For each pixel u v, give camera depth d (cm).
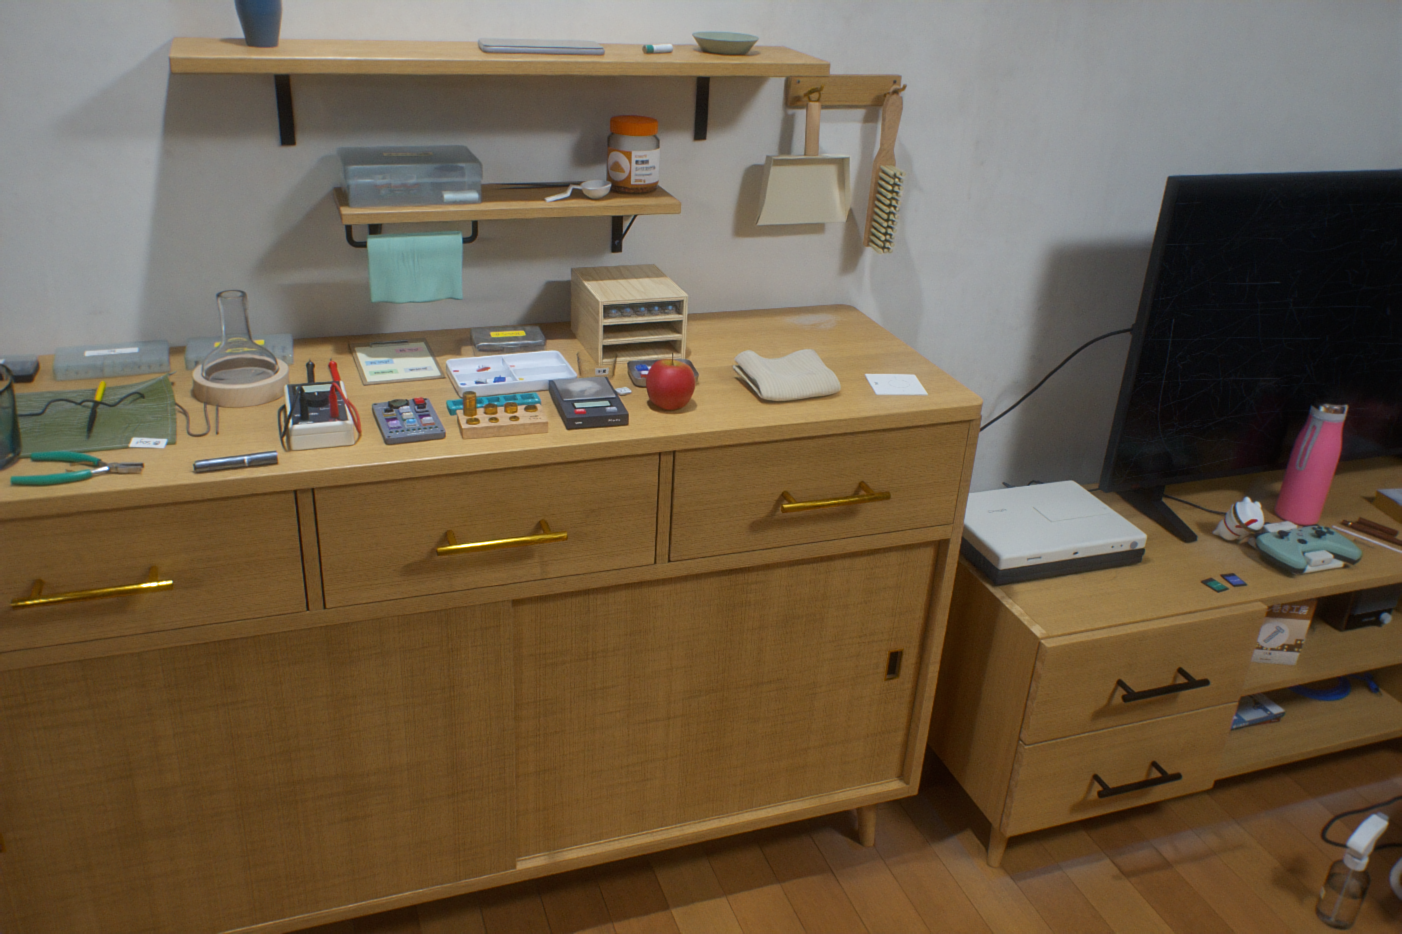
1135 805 191.5
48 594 122.3
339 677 143.1
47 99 142.3
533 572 145.5
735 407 151.1
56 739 134.1
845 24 172.1
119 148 147.1
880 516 160.3
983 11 178.6
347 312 165.4
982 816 202.7
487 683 150.9
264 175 154.1
